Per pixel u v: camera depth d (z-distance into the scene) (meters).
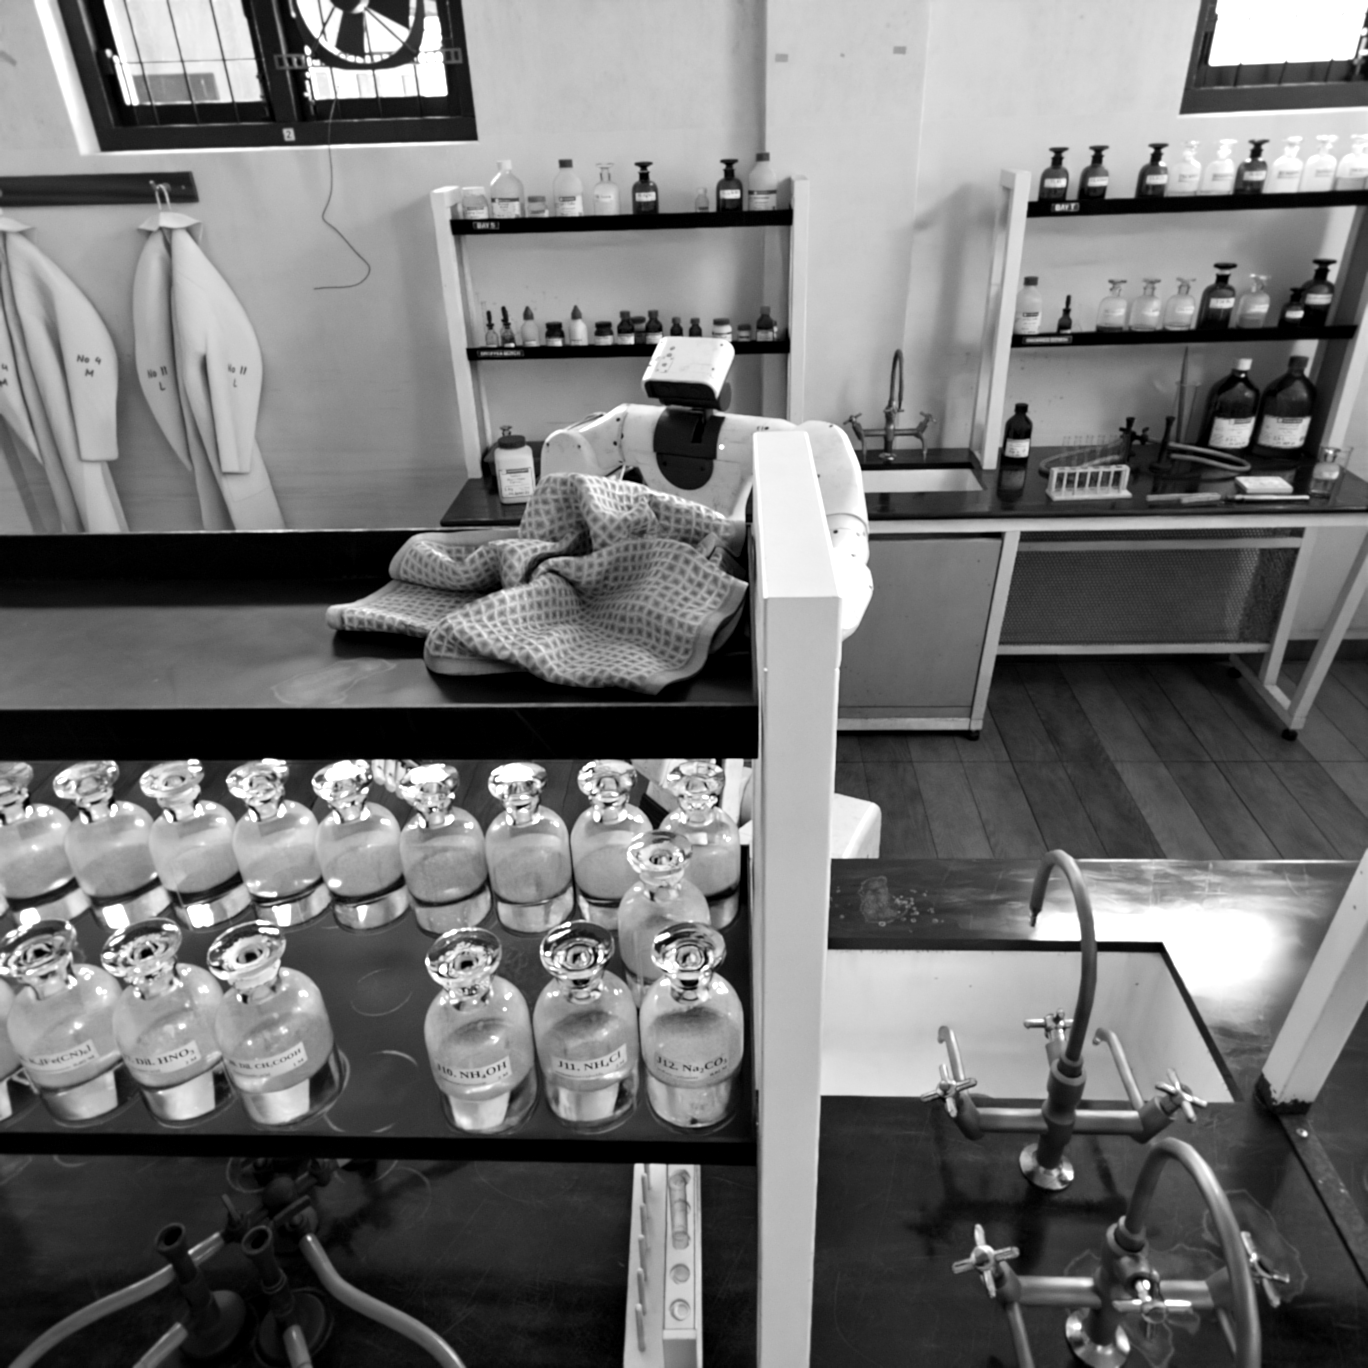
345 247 3.012
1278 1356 0.911
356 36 2.800
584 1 2.679
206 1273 1.005
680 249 2.975
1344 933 0.981
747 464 1.594
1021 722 3.288
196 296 2.980
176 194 2.941
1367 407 3.123
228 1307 0.964
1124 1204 1.036
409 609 0.726
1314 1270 0.975
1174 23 2.651
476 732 0.565
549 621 0.686
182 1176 1.097
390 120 2.927
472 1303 0.972
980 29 2.674
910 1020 1.435
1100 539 3.085
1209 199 2.648
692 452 1.623
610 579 0.727
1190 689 3.431
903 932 1.374
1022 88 2.736
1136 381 3.111
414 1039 0.816
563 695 0.630
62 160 2.927
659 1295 0.962
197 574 0.801
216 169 2.921
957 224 2.910
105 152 2.976
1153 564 3.119
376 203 2.947
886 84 2.692
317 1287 0.990
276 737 0.573
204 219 2.990
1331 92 2.798
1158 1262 0.985
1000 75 2.724
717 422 1.607
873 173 2.799
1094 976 0.930
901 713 3.162
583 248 2.984
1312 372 2.995
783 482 0.646
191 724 0.568
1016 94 2.744
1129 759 3.092
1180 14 2.641
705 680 0.640
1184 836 2.774
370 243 3.003
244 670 0.671
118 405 3.285
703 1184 1.068
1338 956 0.992
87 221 3.007
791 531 0.575
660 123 2.813
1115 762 3.081
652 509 0.752
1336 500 2.682
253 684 0.654
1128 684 3.471
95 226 3.013
